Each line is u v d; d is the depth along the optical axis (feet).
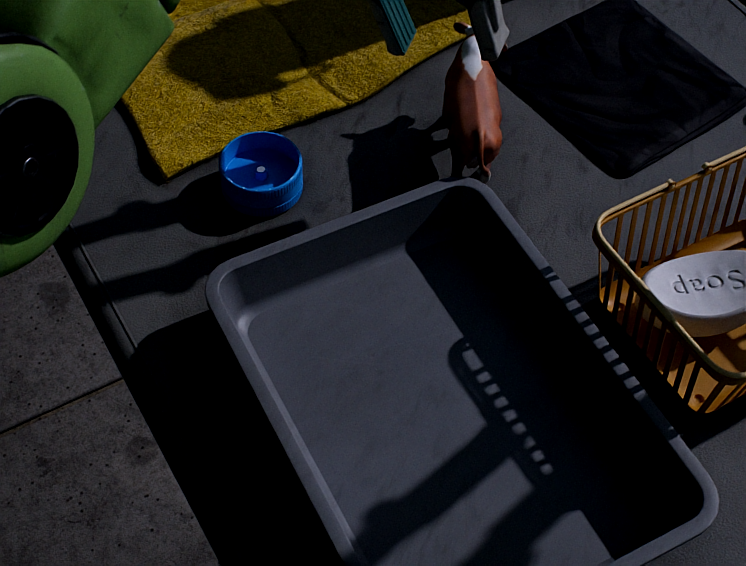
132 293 2.408
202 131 2.686
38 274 5.432
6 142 1.285
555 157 2.698
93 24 1.407
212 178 2.618
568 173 2.668
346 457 2.175
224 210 2.559
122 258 2.465
